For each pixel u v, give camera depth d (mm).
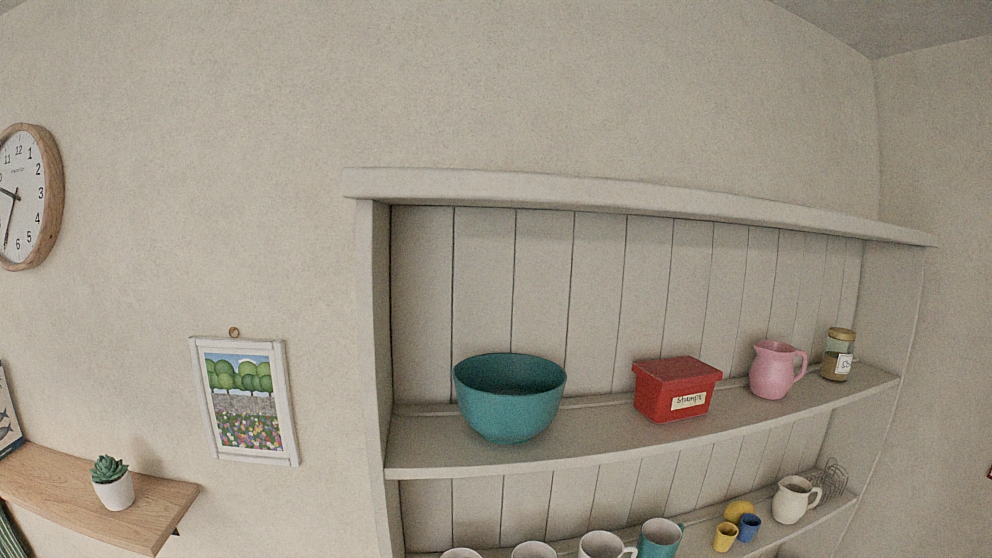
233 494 615
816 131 693
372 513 662
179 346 562
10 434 452
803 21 650
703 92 636
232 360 572
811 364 758
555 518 703
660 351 680
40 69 416
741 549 615
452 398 629
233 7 491
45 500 384
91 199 493
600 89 607
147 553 403
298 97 538
